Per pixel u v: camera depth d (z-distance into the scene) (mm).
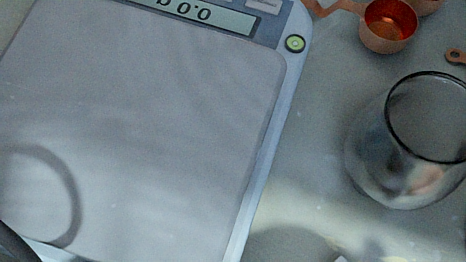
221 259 277
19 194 286
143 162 296
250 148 302
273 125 332
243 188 292
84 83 316
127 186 290
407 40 403
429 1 416
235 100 314
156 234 279
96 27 333
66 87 314
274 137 329
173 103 312
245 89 318
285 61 329
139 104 311
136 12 339
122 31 332
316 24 434
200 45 330
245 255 353
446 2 448
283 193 372
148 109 310
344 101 405
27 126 303
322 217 366
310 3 424
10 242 198
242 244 301
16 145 298
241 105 313
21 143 298
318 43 427
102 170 293
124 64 322
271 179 377
